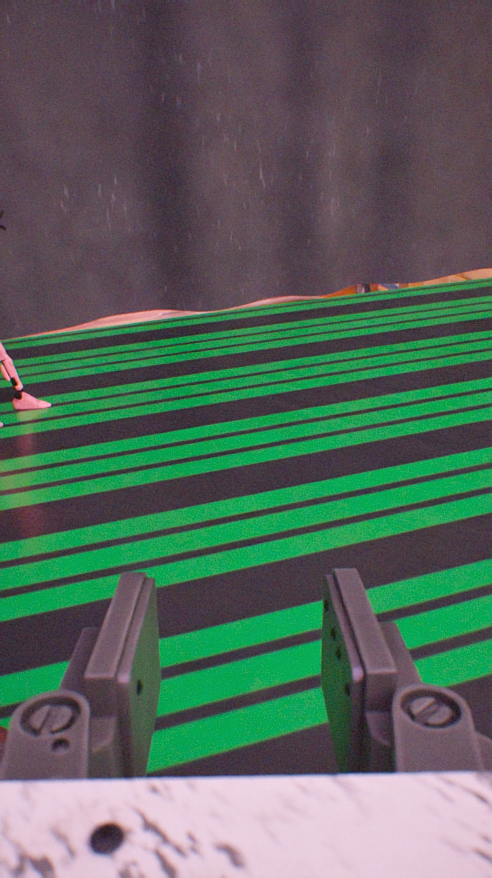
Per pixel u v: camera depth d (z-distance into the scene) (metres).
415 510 0.360
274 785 0.065
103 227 0.656
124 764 0.108
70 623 0.293
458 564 0.318
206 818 0.061
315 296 0.785
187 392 0.514
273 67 0.625
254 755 0.231
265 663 0.268
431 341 0.592
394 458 0.410
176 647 0.278
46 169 0.599
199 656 0.273
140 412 0.486
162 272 0.691
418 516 0.355
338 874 0.055
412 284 1.512
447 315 0.655
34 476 0.410
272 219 0.695
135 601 0.126
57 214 0.621
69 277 0.652
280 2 0.599
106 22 0.573
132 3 0.569
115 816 0.062
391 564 0.320
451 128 0.697
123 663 0.108
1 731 0.167
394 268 0.758
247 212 0.673
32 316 0.651
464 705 0.098
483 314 0.654
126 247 0.673
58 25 0.561
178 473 0.406
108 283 0.684
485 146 0.731
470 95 0.692
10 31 0.539
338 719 0.121
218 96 0.606
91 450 0.437
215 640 0.281
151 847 0.058
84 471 0.413
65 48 0.572
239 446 0.433
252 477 0.398
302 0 0.597
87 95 0.597
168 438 0.447
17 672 0.269
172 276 0.690
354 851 0.057
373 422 0.455
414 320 0.646
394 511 0.360
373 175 0.711
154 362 0.575
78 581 0.319
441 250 0.764
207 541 0.343
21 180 0.593
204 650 0.276
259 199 0.677
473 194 0.753
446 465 0.400
